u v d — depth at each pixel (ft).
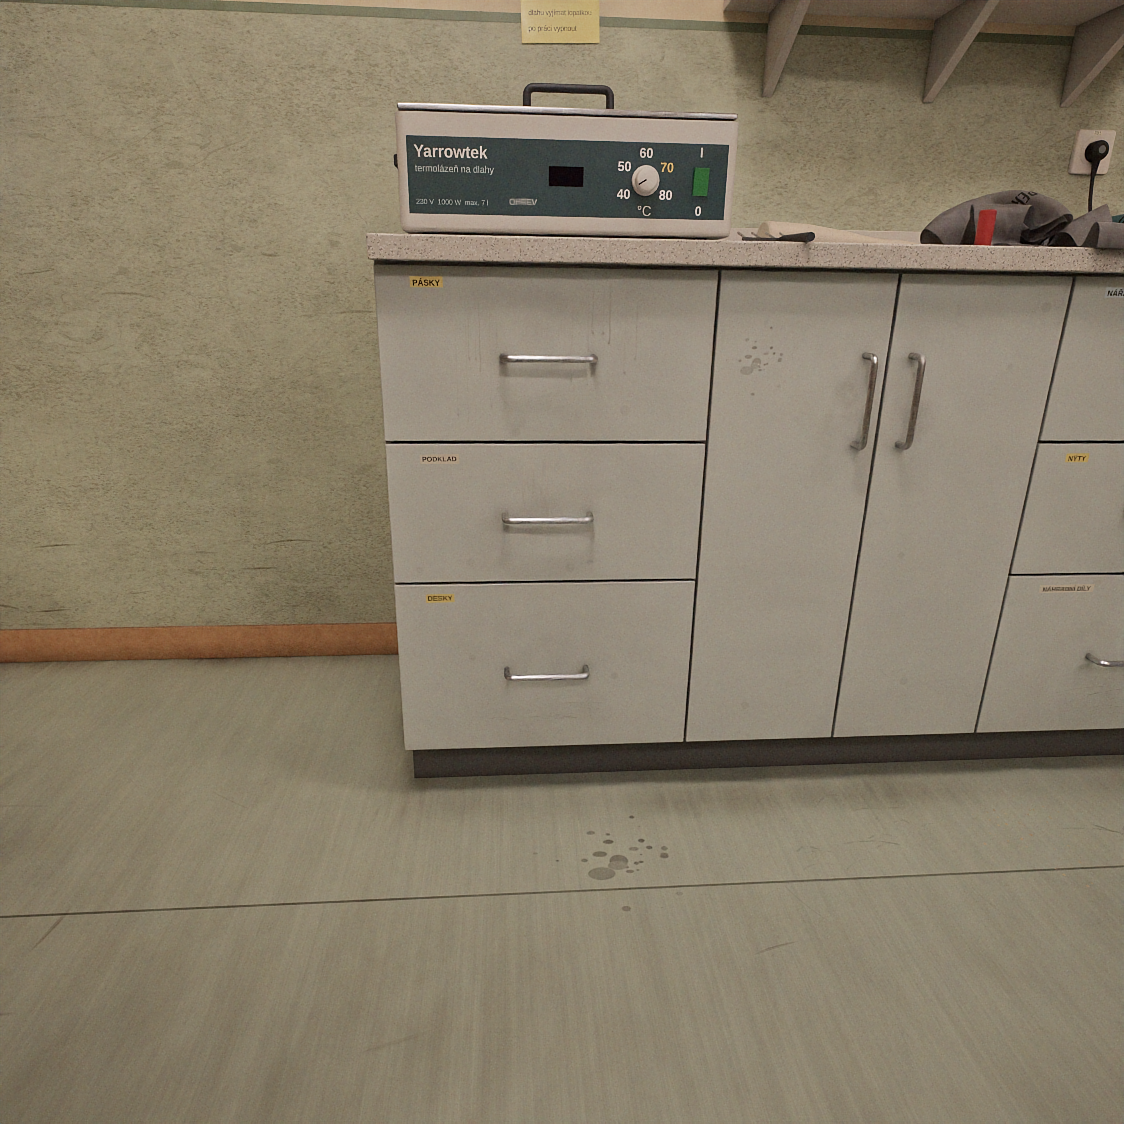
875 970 3.277
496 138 3.526
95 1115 2.661
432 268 3.389
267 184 4.909
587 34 4.762
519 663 4.066
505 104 4.862
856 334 3.626
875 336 3.636
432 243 3.263
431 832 4.070
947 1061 2.892
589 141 3.559
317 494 5.598
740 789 4.460
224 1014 3.036
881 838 4.074
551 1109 2.702
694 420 3.704
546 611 3.978
